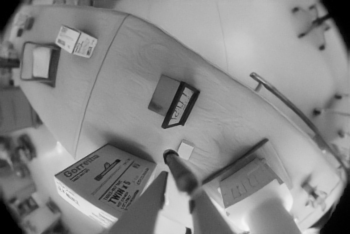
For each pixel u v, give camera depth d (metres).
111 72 0.264
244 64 0.932
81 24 0.257
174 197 0.292
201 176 0.266
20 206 2.542
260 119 0.218
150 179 0.242
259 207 0.156
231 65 0.957
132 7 1.015
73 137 0.329
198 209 0.054
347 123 0.711
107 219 0.135
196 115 0.244
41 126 1.671
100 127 0.298
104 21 0.243
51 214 2.090
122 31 0.240
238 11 0.842
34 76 0.332
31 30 0.312
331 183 0.189
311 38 0.706
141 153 0.286
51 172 1.891
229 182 0.224
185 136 0.257
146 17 1.013
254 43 0.875
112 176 0.202
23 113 1.226
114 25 0.241
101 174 0.197
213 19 0.907
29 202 2.899
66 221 2.422
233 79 0.225
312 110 0.840
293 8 0.661
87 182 0.168
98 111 0.290
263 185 0.157
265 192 0.155
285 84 0.876
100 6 1.071
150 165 0.269
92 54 0.265
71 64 0.285
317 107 0.819
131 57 0.248
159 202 0.056
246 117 0.224
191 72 0.230
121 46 0.247
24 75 0.361
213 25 0.919
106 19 0.242
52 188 2.071
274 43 0.830
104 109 0.285
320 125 0.833
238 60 0.937
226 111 0.230
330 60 0.681
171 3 0.942
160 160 0.279
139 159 0.279
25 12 0.313
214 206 0.056
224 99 0.227
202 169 0.262
